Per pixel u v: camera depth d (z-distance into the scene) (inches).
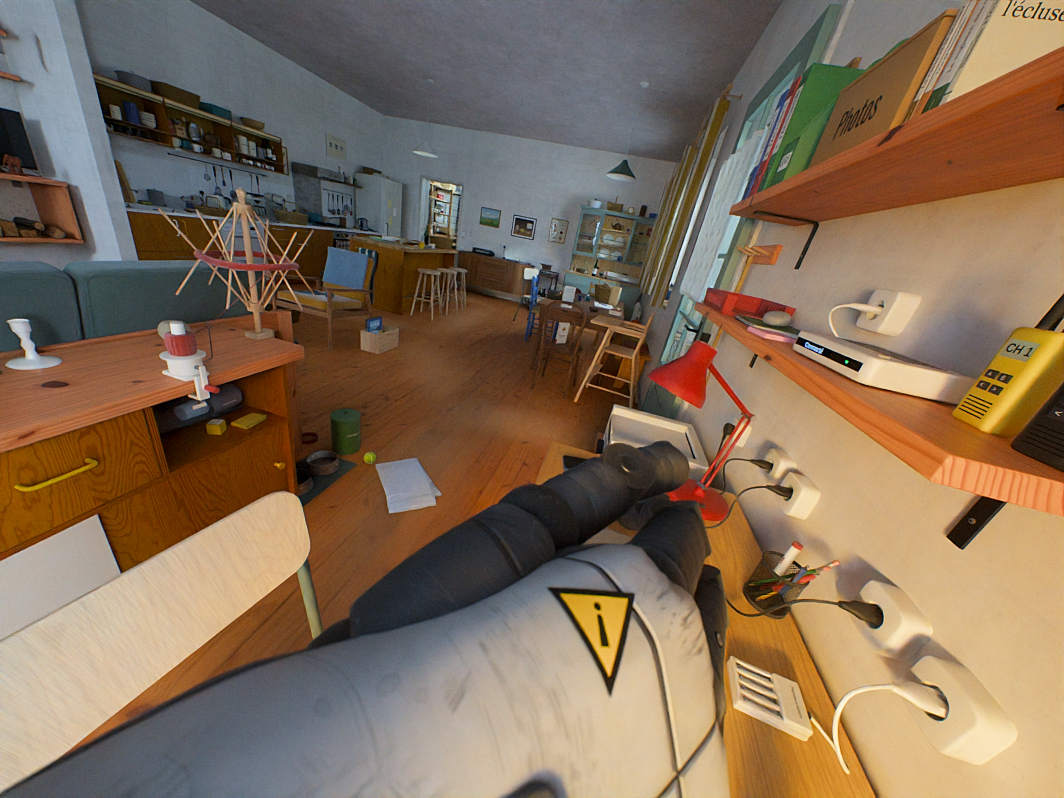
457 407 113.94
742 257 66.05
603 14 112.71
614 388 157.85
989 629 17.39
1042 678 15.22
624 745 2.04
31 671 14.49
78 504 34.07
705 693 2.57
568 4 111.39
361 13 141.49
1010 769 15.42
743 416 37.07
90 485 34.56
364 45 169.43
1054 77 12.44
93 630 16.01
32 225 125.60
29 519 31.14
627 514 5.88
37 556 32.48
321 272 235.89
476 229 304.16
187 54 164.49
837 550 27.65
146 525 41.30
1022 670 15.88
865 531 25.67
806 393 37.01
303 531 25.32
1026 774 14.93
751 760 19.35
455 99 217.86
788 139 39.05
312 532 61.89
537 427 111.75
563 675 2.02
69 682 15.57
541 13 118.51
